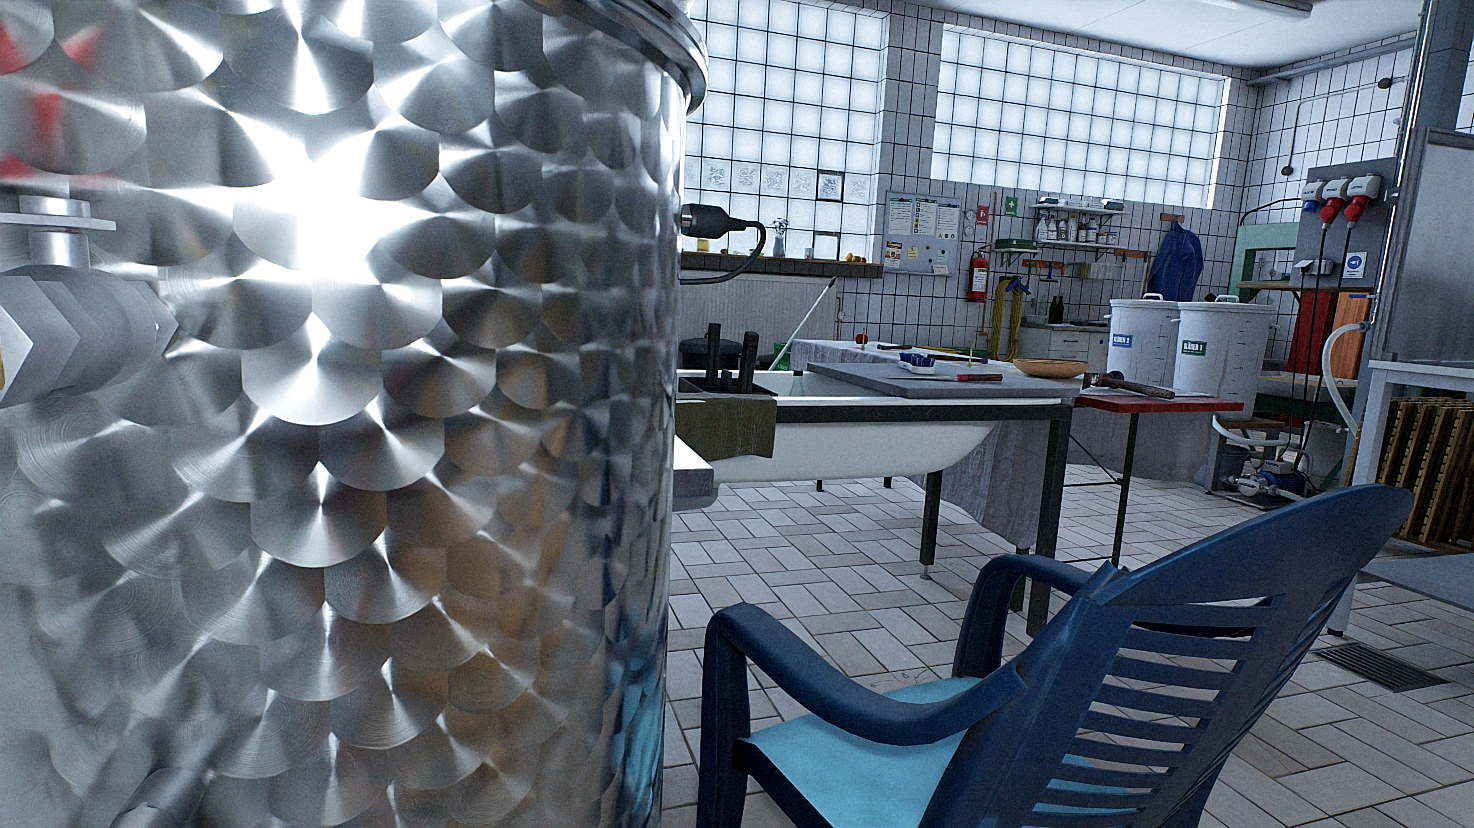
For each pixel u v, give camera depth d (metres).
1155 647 0.559
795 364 4.031
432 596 0.315
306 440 0.279
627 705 0.431
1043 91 6.635
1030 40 6.388
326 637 0.294
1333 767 1.705
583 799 0.400
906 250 6.311
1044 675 0.559
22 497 0.255
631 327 0.390
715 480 1.876
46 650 0.264
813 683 0.750
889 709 0.684
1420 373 2.180
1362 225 3.756
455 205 0.297
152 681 0.273
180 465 0.264
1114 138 6.961
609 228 0.363
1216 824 1.496
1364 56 6.221
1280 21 5.962
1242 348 4.140
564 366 0.348
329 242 0.273
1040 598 2.138
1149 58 6.781
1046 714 0.572
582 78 0.334
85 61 0.238
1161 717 1.879
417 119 0.283
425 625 0.315
